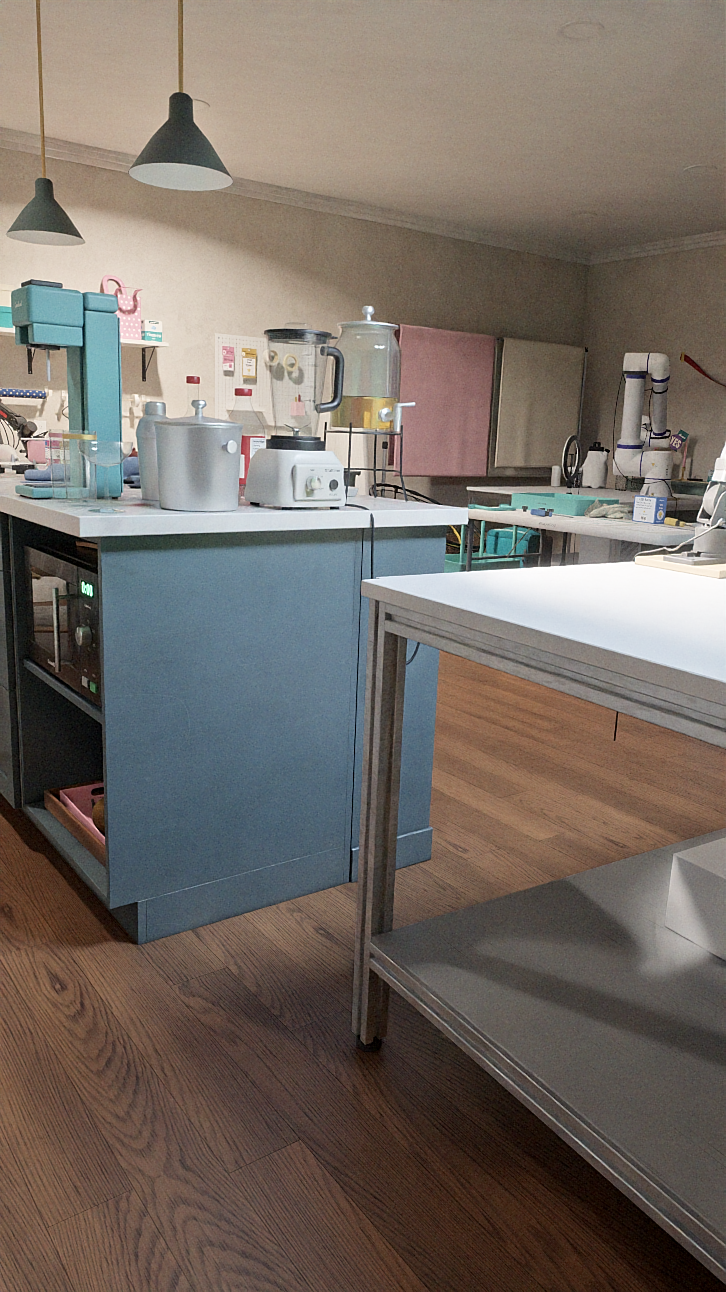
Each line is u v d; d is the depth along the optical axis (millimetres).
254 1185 1366
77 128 4948
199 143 2172
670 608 1357
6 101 4568
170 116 2196
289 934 2049
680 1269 1253
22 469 2881
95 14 3553
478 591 1440
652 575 1690
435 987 1466
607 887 1817
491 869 2395
